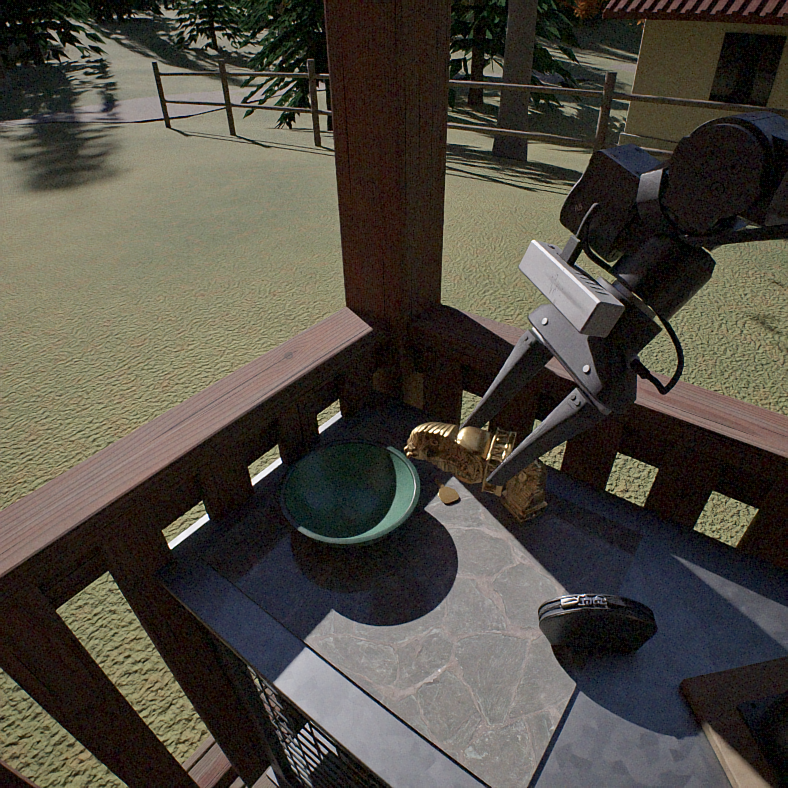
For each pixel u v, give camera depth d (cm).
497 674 51.1
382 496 69.2
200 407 65.8
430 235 79.2
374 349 83.4
